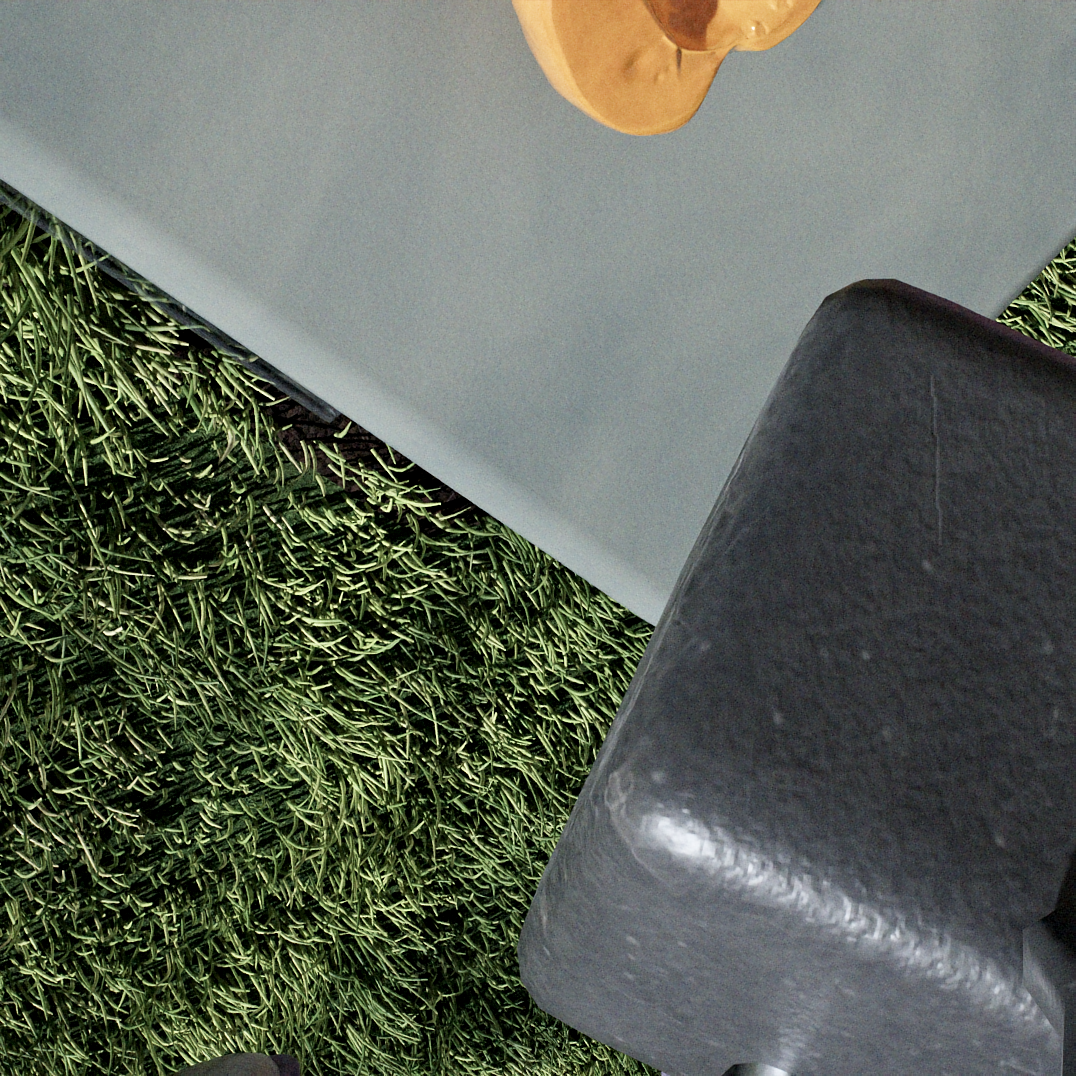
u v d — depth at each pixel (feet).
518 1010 6.275
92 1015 5.351
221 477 4.574
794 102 1.422
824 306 0.250
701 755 0.217
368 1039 5.948
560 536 1.562
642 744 0.220
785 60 1.397
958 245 1.583
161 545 4.602
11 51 1.131
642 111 1.242
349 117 1.258
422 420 1.426
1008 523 0.234
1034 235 1.618
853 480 0.233
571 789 5.801
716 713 0.219
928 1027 0.223
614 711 5.619
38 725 4.729
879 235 1.536
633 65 1.220
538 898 0.260
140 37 1.163
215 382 4.398
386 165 1.291
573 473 1.524
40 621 4.561
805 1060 0.247
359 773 5.205
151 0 1.153
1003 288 1.636
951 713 0.223
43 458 4.320
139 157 1.205
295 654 4.990
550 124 1.333
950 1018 0.219
